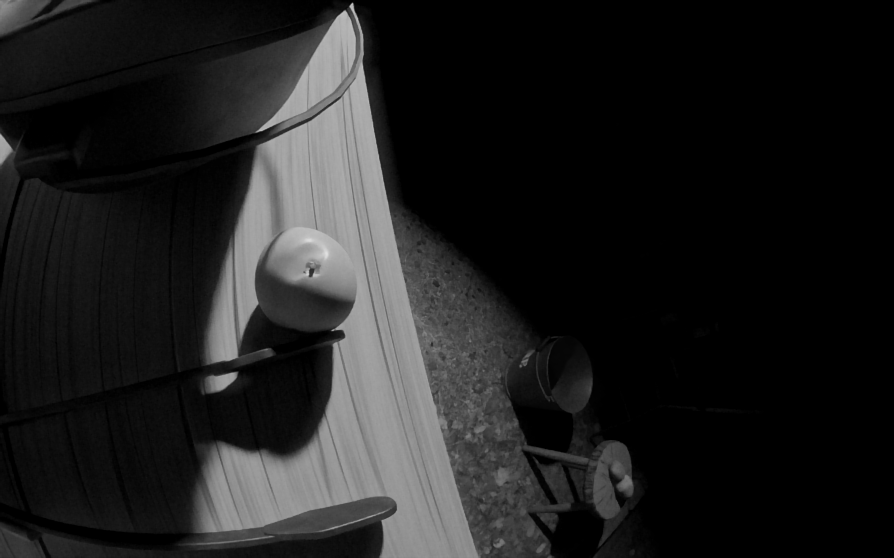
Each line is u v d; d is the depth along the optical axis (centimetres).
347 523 10.9
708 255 421.8
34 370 5.7
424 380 18.7
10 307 5.1
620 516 122.4
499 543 93.7
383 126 131.1
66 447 5.8
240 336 13.7
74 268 8.8
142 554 6.2
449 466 17.5
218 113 9.2
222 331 13.3
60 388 6.7
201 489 9.9
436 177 137.8
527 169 180.3
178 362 11.5
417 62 165.4
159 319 11.4
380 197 21.3
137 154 7.5
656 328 135.5
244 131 12.1
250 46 7.0
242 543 8.5
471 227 139.8
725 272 227.5
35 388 5.5
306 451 13.6
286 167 18.0
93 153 5.8
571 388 117.9
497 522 96.9
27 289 6.3
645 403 181.2
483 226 144.4
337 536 12.5
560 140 155.9
